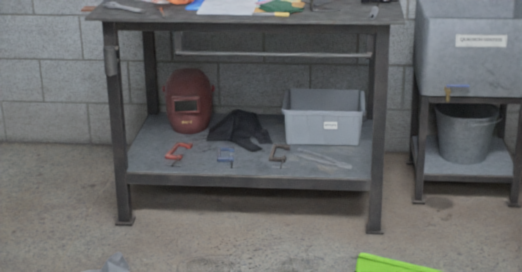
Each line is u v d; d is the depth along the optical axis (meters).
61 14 4.137
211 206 3.734
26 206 3.756
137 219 3.632
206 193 3.851
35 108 4.337
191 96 3.755
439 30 3.426
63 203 3.778
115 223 3.580
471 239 3.441
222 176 3.463
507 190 3.840
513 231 3.496
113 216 3.660
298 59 4.109
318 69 4.118
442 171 3.696
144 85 4.234
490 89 3.500
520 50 3.426
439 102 3.552
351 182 3.420
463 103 3.888
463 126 3.660
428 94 3.533
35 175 4.049
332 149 3.680
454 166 3.742
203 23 3.225
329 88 4.150
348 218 3.617
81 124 4.347
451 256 3.321
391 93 4.130
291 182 3.445
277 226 3.560
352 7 3.304
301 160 3.579
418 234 3.483
